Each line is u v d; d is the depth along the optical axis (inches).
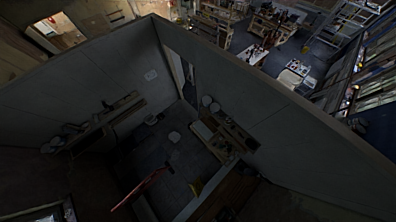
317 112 26.77
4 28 89.80
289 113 32.17
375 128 47.58
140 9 190.26
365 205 28.86
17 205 38.77
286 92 29.93
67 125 63.32
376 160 20.84
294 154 42.13
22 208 39.51
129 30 55.64
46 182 53.42
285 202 61.19
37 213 44.89
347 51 160.76
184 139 119.34
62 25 159.18
